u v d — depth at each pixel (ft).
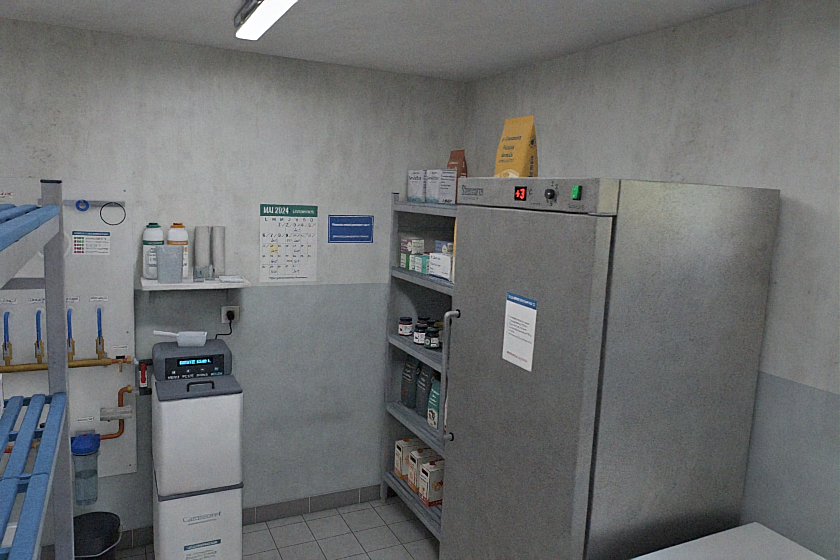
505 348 6.199
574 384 5.276
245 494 10.763
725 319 5.865
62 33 8.636
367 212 11.031
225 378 9.004
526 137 8.091
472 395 6.796
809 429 5.951
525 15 7.141
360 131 10.761
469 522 6.910
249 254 10.212
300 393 10.951
